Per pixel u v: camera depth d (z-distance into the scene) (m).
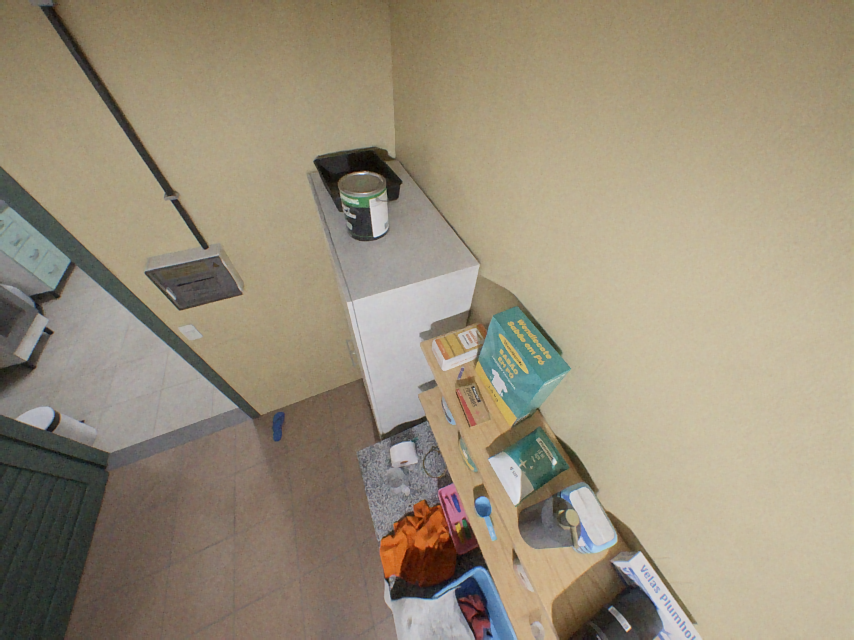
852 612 0.321
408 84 1.027
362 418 2.450
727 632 0.464
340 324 2.049
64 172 0.963
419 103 0.986
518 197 0.649
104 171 1.000
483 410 0.773
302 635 1.648
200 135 1.036
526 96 0.552
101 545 1.875
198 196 1.164
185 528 1.943
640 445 0.523
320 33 0.978
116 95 0.892
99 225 1.100
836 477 0.305
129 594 1.734
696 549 0.475
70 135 0.911
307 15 0.937
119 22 0.802
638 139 0.393
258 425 2.388
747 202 0.312
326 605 1.728
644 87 0.371
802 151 0.269
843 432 0.292
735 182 0.316
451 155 0.878
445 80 0.798
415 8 0.844
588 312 0.552
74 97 0.861
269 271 1.528
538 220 0.610
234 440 2.308
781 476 0.347
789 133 0.273
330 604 1.732
